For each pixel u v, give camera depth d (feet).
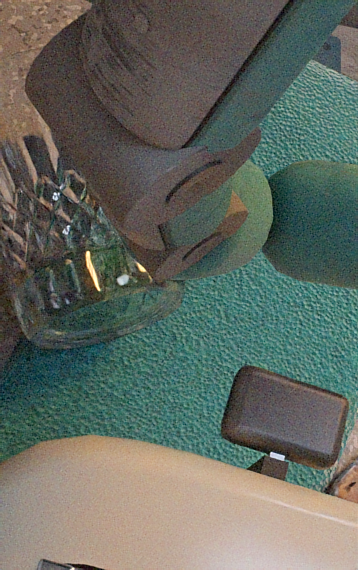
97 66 0.357
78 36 0.375
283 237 0.630
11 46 1.512
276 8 0.310
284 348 1.469
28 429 1.311
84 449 0.736
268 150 1.579
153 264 0.518
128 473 0.727
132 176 0.374
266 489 0.764
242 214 0.533
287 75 0.350
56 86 0.380
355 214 0.617
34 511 0.696
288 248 0.631
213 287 1.470
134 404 1.366
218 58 0.328
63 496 0.706
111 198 0.386
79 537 0.699
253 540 0.739
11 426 1.306
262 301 1.487
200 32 0.322
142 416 1.362
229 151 0.398
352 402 1.474
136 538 0.712
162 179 0.372
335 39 4.235
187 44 0.327
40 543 0.689
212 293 1.466
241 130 0.373
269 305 1.488
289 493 0.772
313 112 1.629
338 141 1.625
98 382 1.364
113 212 0.392
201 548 0.724
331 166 0.642
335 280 0.643
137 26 0.332
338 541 0.761
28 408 1.323
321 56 4.179
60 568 0.685
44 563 0.683
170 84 0.341
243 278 1.491
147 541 0.713
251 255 0.615
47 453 0.730
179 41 0.327
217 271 0.588
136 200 0.377
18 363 1.342
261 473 0.862
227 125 0.364
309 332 1.491
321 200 0.622
